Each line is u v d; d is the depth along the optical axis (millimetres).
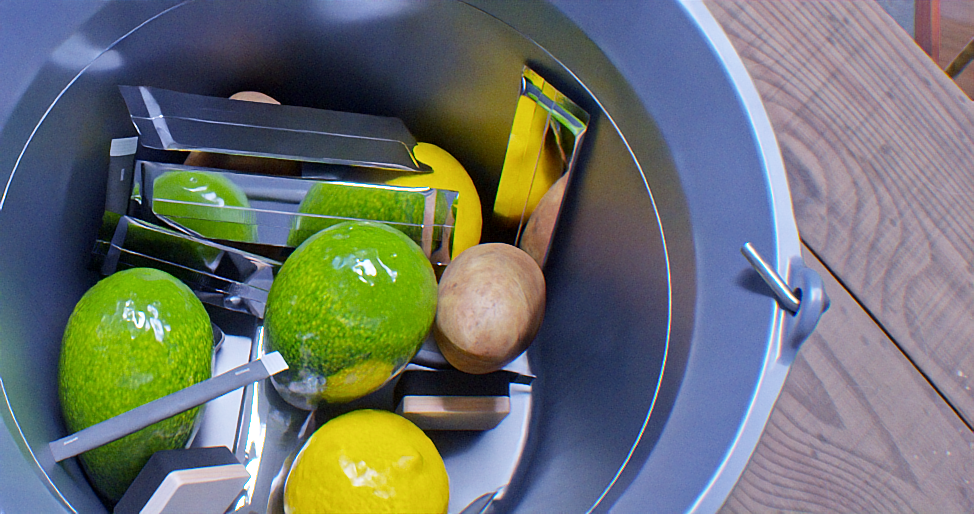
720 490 375
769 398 387
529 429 607
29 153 515
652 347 478
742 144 434
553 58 519
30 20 483
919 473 587
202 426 617
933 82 688
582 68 507
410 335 524
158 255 602
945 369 611
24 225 530
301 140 565
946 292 630
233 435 614
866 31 705
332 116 590
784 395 612
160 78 571
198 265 603
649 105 477
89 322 545
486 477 599
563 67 517
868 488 586
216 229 594
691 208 457
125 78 553
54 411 568
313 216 579
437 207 566
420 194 563
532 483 572
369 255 522
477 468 601
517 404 614
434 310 533
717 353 419
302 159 556
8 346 502
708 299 437
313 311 525
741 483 593
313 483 537
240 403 607
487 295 520
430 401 571
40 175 533
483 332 515
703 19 450
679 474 394
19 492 404
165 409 519
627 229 514
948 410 600
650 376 470
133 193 598
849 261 642
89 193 589
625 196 511
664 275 479
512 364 624
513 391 617
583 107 520
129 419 518
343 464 531
